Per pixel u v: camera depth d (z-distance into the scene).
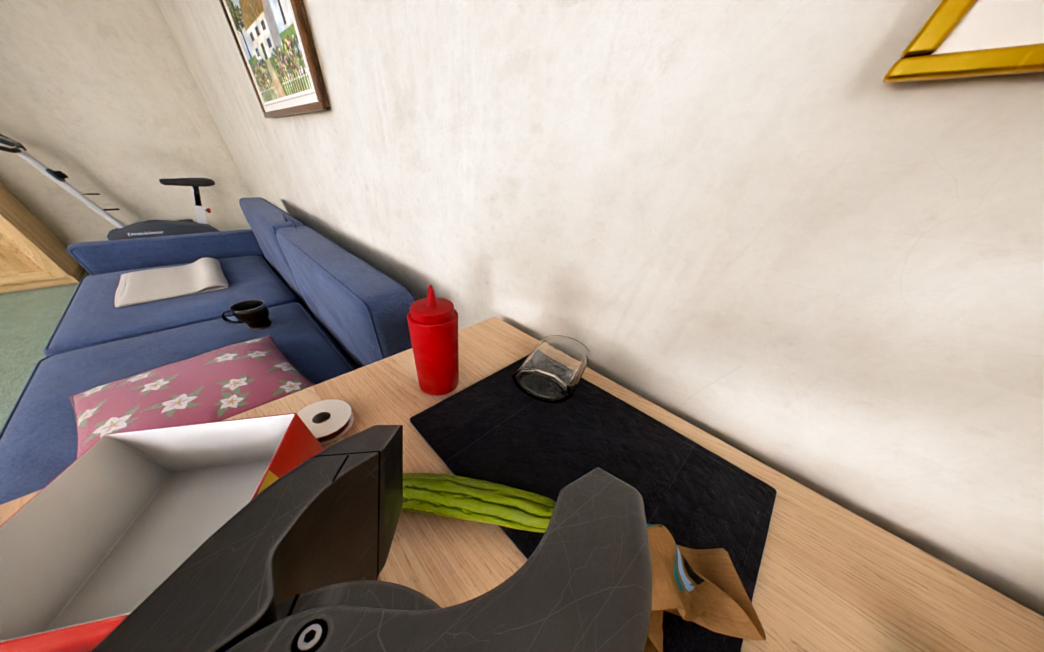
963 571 0.262
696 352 0.349
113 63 1.848
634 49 0.267
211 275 1.339
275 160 1.412
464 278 0.650
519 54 0.344
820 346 0.265
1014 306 0.188
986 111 0.167
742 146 0.244
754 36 0.215
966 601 0.228
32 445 0.622
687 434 0.355
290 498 0.079
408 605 0.063
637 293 0.370
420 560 0.230
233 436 0.254
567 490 0.091
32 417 0.678
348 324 0.746
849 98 0.197
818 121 0.211
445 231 0.622
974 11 0.149
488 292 0.607
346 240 1.157
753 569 0.235
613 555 0.069
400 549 0.235
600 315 0.426
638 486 0.290
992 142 0.170
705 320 0.326
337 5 0.547
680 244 0.310
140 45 1.873
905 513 0.274
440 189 0.569
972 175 0.178
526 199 0.430
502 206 0.471
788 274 0.259
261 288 1.336
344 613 0.053
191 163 2.299
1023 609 0.226
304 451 0.259
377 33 0.503
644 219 0.325
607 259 0.379
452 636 0.051
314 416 0.325
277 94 0.936
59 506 0.193
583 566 0.065
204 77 1.770
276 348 0.887
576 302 0.448
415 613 0.054
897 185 0.199
